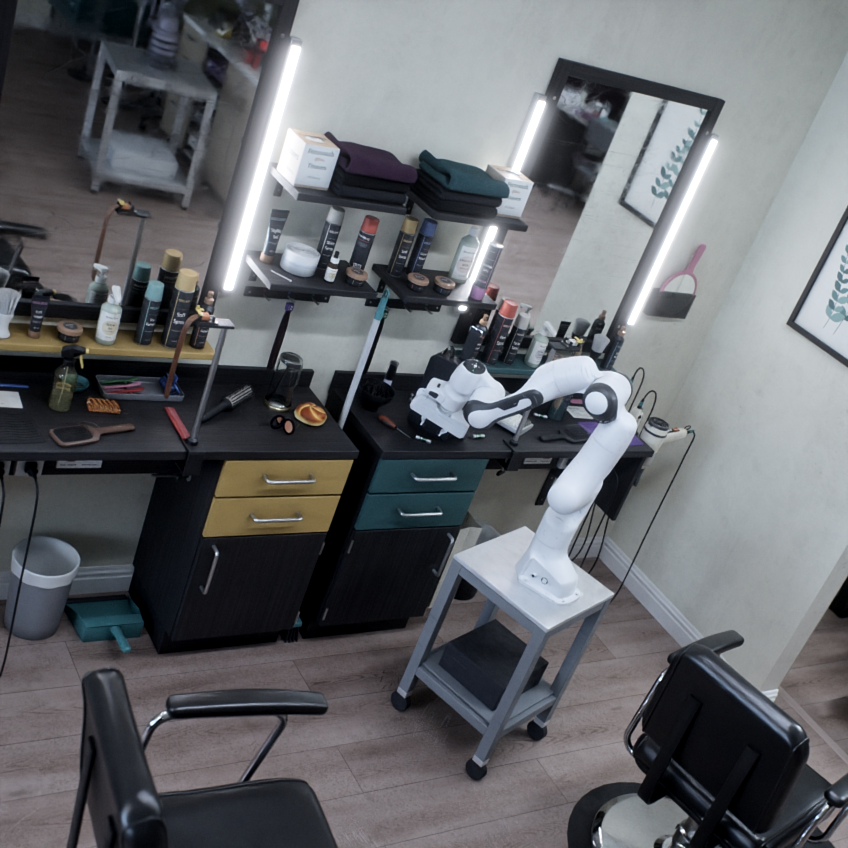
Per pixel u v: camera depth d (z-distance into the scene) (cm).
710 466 483.9
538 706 393.6
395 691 399.3
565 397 459.4
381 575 407.5
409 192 364.2
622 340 446.4
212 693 267.9
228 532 360.8
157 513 385.2
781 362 455.6
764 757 311.2
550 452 414.5
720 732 320.6
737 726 315.4
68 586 367.3
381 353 404.4
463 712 380.8
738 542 471.8
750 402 467.6
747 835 332.4
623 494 454.6
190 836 262.1
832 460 436.6
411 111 356.0
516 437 405.5
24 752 332.8
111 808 219.4
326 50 331.1
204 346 357.2
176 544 372.7
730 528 475.1
